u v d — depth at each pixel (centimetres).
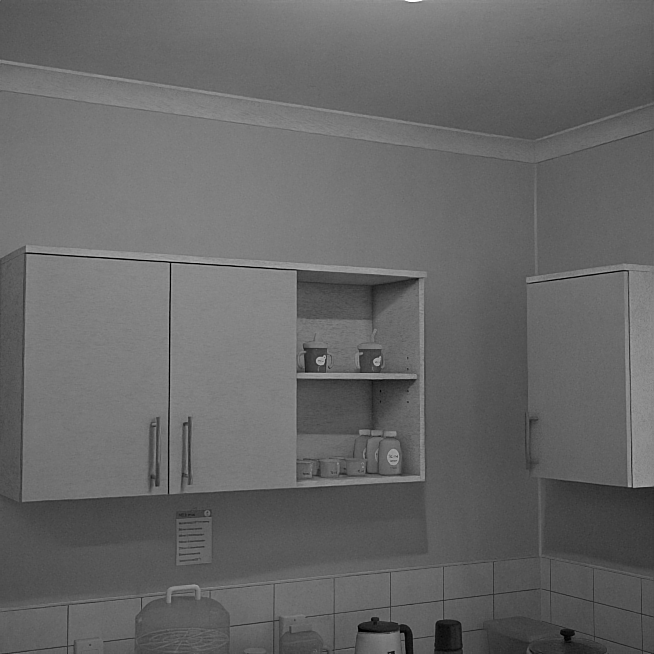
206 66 267.9
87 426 246.0
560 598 337.5
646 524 306.5
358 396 314.9
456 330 335.1
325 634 305.5
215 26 238.4
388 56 259.9
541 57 260.7
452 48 253.8
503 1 223.1
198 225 293.1
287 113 305.2
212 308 263.4
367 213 321.0
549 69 270.5
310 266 278.0
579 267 334.6
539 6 226.0
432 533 326.2
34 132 271.8
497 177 346.9
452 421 332.4
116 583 275.9
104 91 279.3
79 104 278.2
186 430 258.1
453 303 335.1
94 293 248.6
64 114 276.0
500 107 306.9
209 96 291.3
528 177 353.5
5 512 262.9
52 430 241.9
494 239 344.8
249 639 293.5
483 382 339.3
